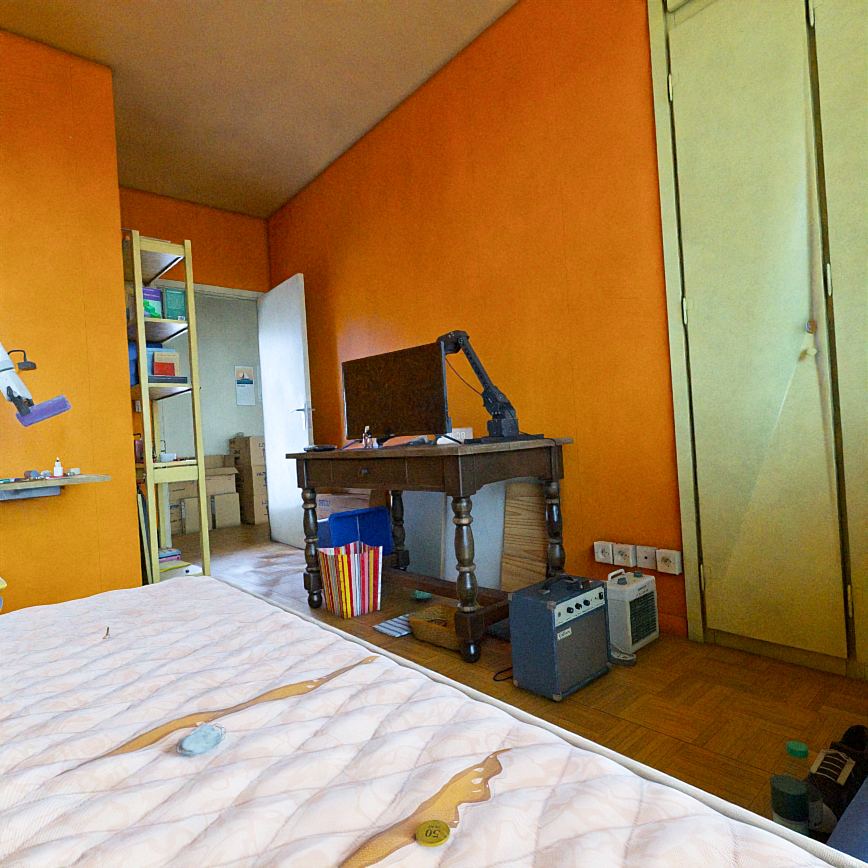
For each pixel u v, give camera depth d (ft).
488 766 1.528
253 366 20.816
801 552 5.669
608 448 7.461
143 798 1.474
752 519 6.019
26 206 8.346
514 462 7.021
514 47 8.414
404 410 7.815
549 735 1.687
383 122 11.148
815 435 5.526
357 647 2.506
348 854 1.239
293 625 2.820
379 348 11.629
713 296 6.231
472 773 1.504
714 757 4.318
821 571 5.539
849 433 5.308
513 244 8.609
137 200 13.516
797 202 5.555
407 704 1.925
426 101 10.078
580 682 5.579
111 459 8.952
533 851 1.225
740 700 5.160
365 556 8.380
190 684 2.181
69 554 8.512
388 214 11.158
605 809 1.321
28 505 8.198
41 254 8.445
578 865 1.150
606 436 7.477
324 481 8.414
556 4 7.786
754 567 6.025
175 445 18.826
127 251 10.133
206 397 19.596
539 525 8.130
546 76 7.976
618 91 7.108
